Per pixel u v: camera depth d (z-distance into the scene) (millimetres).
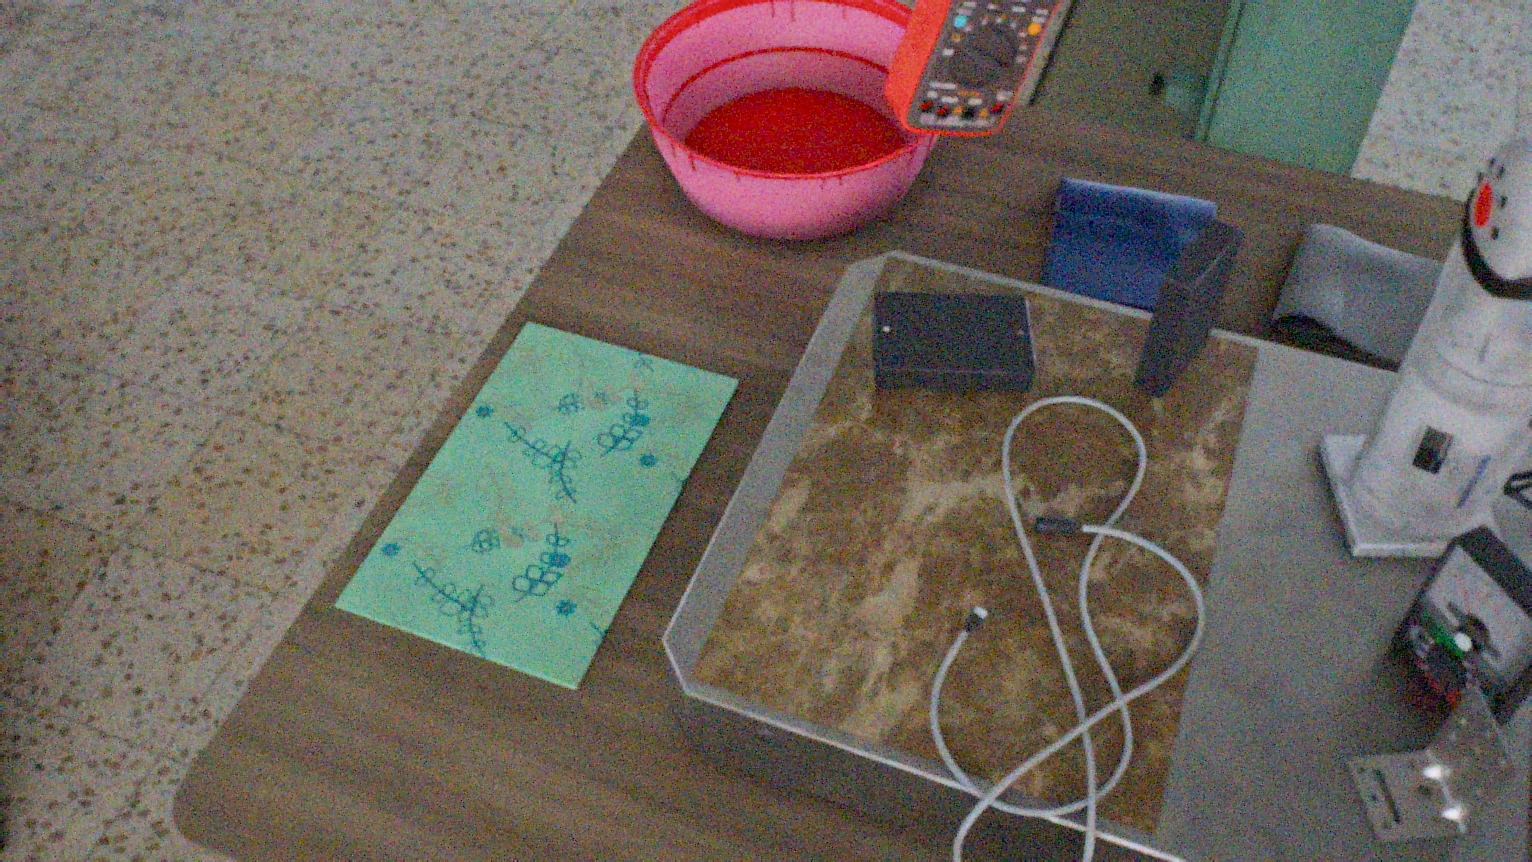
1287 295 1412
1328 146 2505
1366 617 1049
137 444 2474
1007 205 1532
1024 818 963
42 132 3053
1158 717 997
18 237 2832
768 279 1462
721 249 1492
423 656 1172
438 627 1186
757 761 1051
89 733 2107
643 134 1621
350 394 2544
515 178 2932
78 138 3038
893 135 1603
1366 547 1074
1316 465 1144
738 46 1629
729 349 1397
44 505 2388
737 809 1081
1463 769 931
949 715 1000
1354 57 2367
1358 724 992
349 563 1235
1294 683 1014
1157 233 1479
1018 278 1458
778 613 1057
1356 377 1206
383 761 1111
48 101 3125
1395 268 1443
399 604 1202
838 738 990
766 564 1086
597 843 1064
